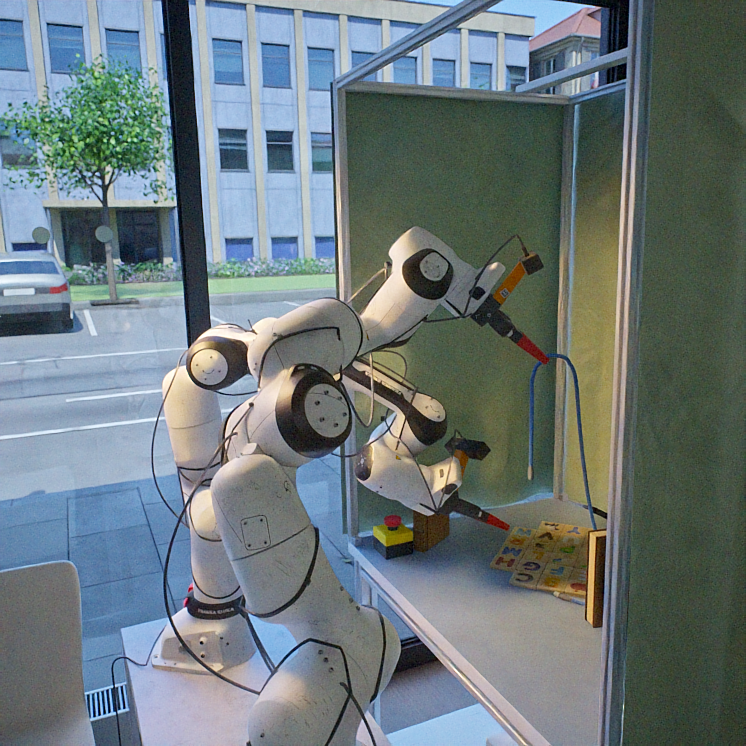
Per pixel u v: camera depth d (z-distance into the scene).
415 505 1.332
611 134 1.593
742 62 0.714
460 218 1.613
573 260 1.726
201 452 1.364
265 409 0.861
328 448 0.842
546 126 1.674
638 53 0.693
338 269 1.524
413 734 1.743
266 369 0.915
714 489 0.797
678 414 0.772
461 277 1.202
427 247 1.197
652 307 0.733
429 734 1.741
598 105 1.611
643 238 0.731
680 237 0.731
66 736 1.445
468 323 1.678
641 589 0.794
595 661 1.135
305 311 0.962
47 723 1.472
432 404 1.329
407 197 1.555
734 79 0.715
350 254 1.531
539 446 1.847
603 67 1.375
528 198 1.687
